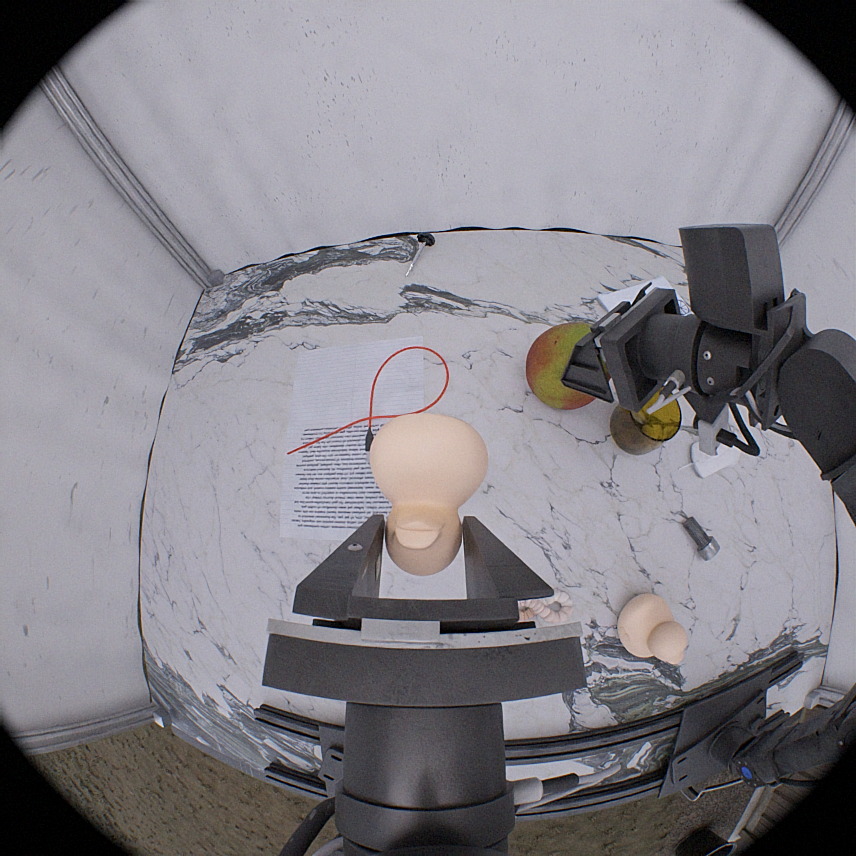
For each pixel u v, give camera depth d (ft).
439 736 0.216
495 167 1.420
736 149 0.839
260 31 0.527
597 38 0.584
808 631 0.762
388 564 1.301
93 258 1.014
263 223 1.735
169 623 1.275
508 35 0.668
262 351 1.754
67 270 0.856
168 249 1.605
